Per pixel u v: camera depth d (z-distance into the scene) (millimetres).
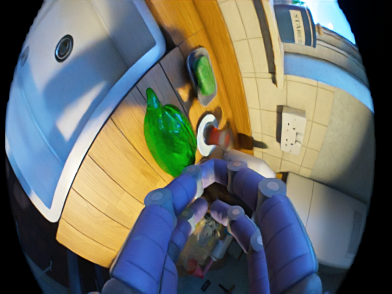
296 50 239
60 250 474
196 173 103
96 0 162
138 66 214
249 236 84
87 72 266
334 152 187
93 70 280
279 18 150
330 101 139
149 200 77
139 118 223
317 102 183
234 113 461
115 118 189
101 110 181
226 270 942
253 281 52
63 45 154
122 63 351
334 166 202
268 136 419
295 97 241
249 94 366
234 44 280
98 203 182
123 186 220
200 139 353
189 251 442
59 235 105
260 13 173
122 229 226
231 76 356
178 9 217
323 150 234
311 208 281
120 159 208
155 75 227
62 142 239
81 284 200
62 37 137
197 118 334
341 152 153
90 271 320
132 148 223
